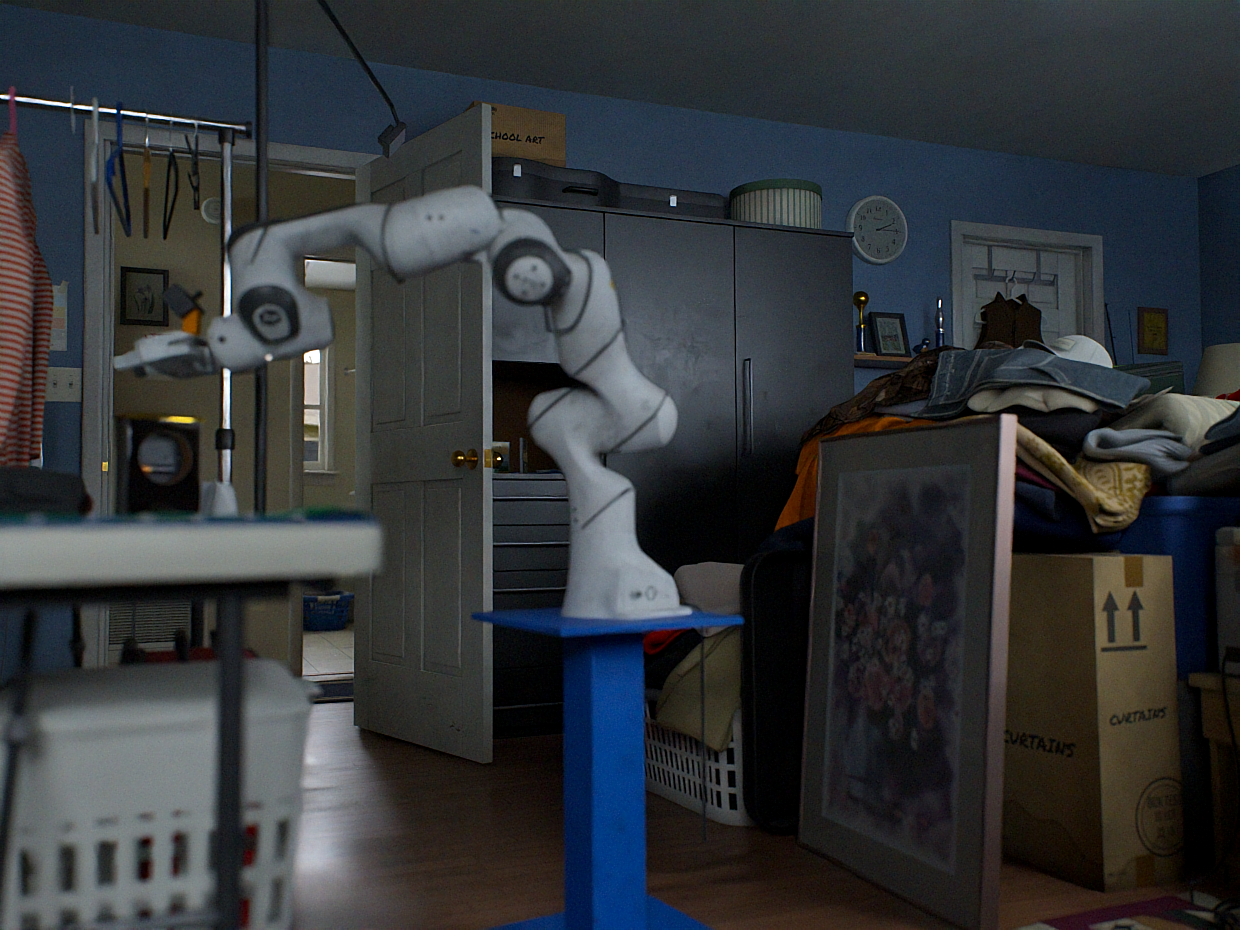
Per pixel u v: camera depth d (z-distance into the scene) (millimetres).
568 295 1729
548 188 3932
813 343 4255
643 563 1873
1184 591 2420
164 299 1721
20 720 1054
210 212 5230
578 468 1857
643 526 3957
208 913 978
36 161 3719
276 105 4012
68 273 3737
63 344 3719
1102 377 2633
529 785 3121
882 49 4074
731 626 2868
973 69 4268
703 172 4644
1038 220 5297
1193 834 2409
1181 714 2393
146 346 1650
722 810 2705
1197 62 4246
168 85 3882
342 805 2927
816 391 4251
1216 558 2297
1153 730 2295
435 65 4182
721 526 4073
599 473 1861
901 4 3723
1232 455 2338
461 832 2663
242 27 3866
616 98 4512
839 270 4314
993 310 5206
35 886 1647
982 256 5272
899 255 4993
